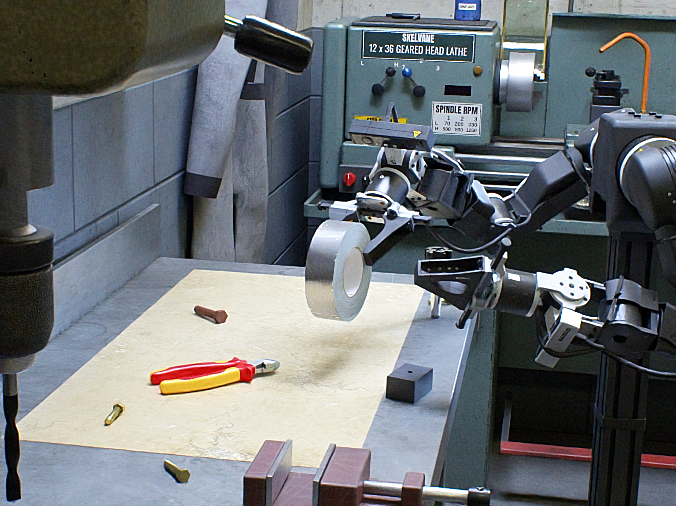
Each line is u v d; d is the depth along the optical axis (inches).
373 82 132.71
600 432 75.05
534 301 63.58
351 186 133.20
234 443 58.35
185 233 102.84
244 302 81.14
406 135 71.06
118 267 83.15
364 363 70.02
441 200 74.35
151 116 92.00
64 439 58.25
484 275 62.87
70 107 76.34
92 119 80.15
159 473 54.90
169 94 95.99
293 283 86.01
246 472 49.88
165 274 87.43
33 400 63.07
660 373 62.45
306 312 79.35
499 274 63.48
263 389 65.49
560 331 62.14
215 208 103.89
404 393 64.31
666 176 63.88
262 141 109.46
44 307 26.13
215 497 52.70
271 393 64.94
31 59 22.12
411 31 130.91
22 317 25.76
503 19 144.12
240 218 110.54
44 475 54.37
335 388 65.95
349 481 49.29
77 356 69.85
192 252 102.91
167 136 96.20
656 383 153.44
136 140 89.00
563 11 145.42
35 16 21.93
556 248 145.78
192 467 55.63
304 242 155.03
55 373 67.04
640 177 64.47
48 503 51.71
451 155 131.71
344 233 66.39
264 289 84.31
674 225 66.28
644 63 142.10
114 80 22.04
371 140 72.34
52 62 22.07
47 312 26.25
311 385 66.29
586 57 143.01
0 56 22.20
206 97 98.45
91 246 78.11
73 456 56.44
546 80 147.49
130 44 21.81
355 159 133.48
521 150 133.50
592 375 154.54
